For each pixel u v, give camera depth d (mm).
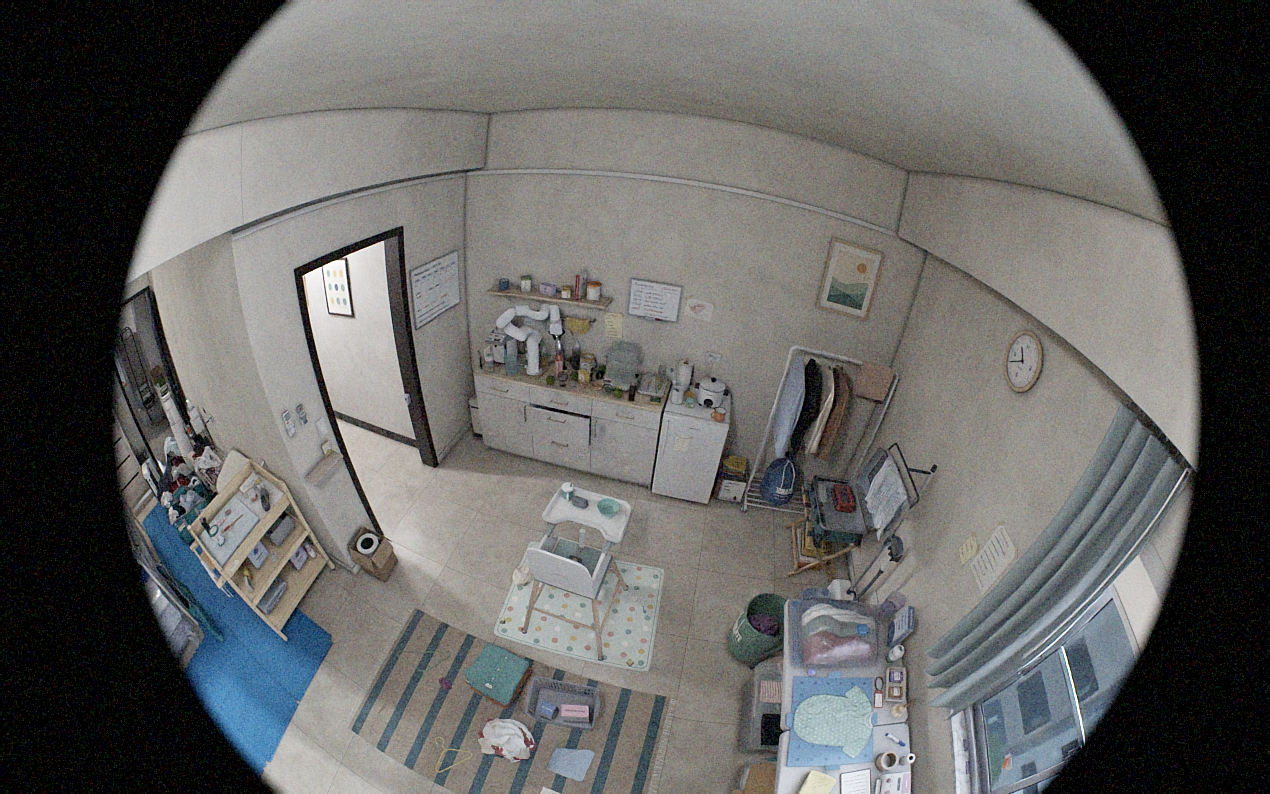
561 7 592
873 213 2451
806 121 1739
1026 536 1137
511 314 2963
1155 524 427
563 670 2104
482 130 2497
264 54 299
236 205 821
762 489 3458
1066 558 792
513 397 3284
